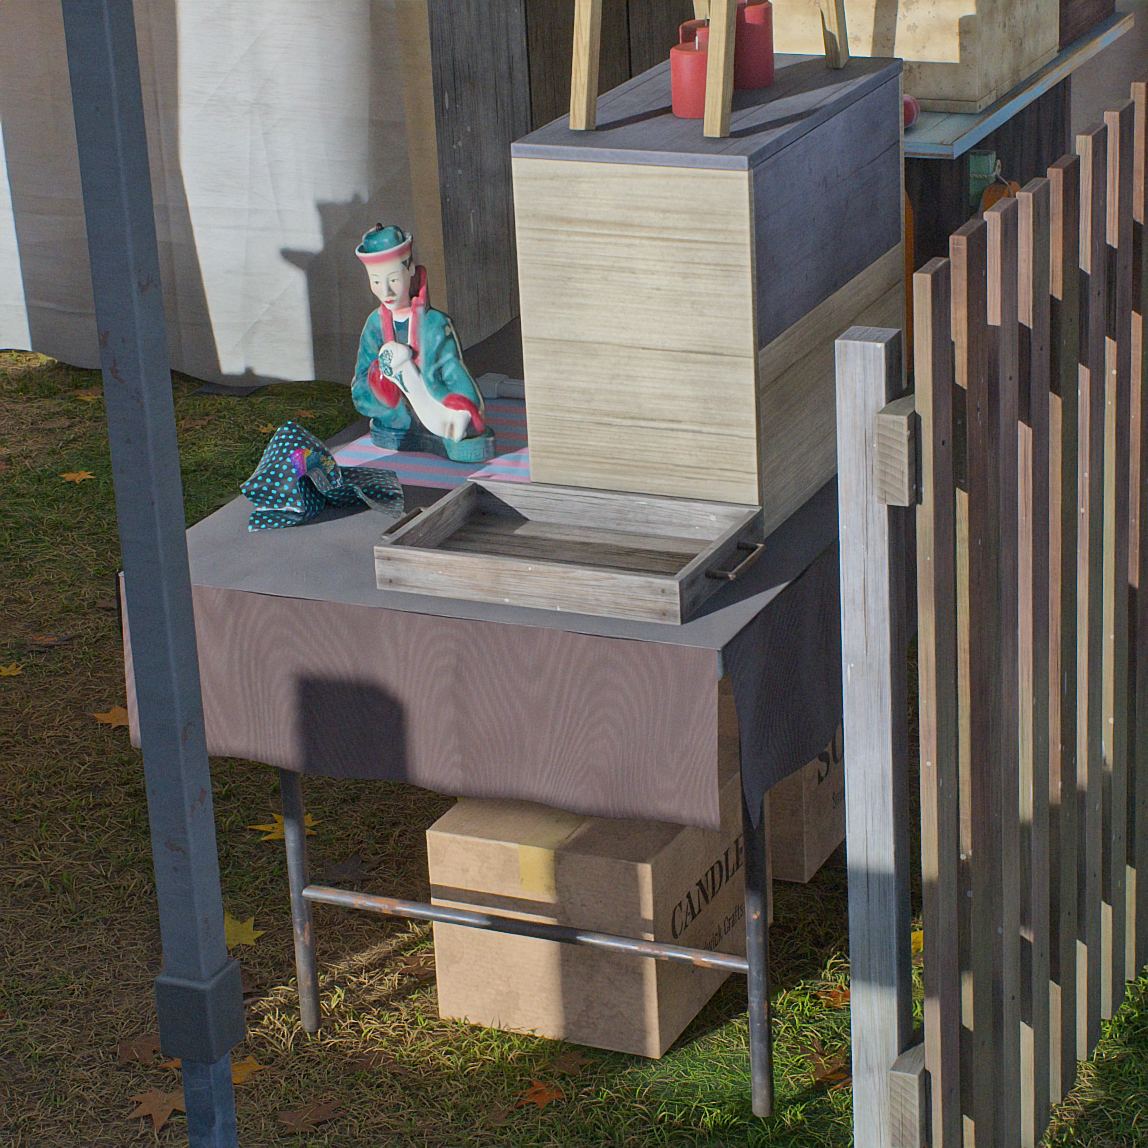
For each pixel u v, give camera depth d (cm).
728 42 349.1
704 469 359.3
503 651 343.0
